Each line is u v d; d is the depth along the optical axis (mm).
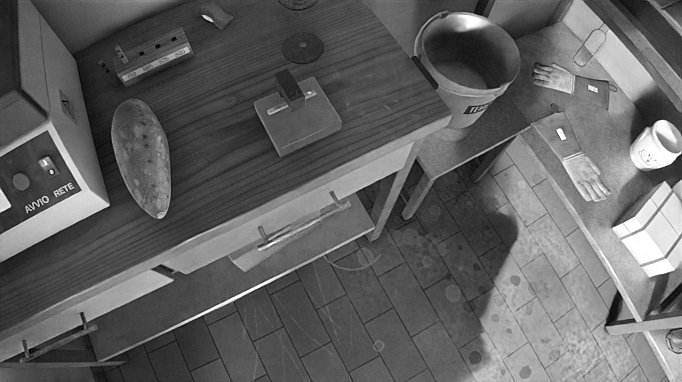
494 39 1014
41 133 476
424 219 1501
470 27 1029
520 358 1296
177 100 668
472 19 1005
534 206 1518
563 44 1545
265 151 629
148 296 1157
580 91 1431
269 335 1341
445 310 1370
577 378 1256
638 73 1379
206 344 1327
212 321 1358
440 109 659
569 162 1309
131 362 1294
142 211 591
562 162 1318
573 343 1307
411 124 647
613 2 782
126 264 559
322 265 1437
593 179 1286
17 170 477
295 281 1414
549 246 1454
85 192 521
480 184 1555
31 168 484
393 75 685
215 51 709
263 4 755
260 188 605
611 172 1313
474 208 1517
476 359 1301
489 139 1113
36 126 467
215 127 646
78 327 1266
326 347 1326
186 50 682
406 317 1363
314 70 689
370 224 1246
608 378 1248
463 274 1419
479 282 1407
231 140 637
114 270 555
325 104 631
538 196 1534
